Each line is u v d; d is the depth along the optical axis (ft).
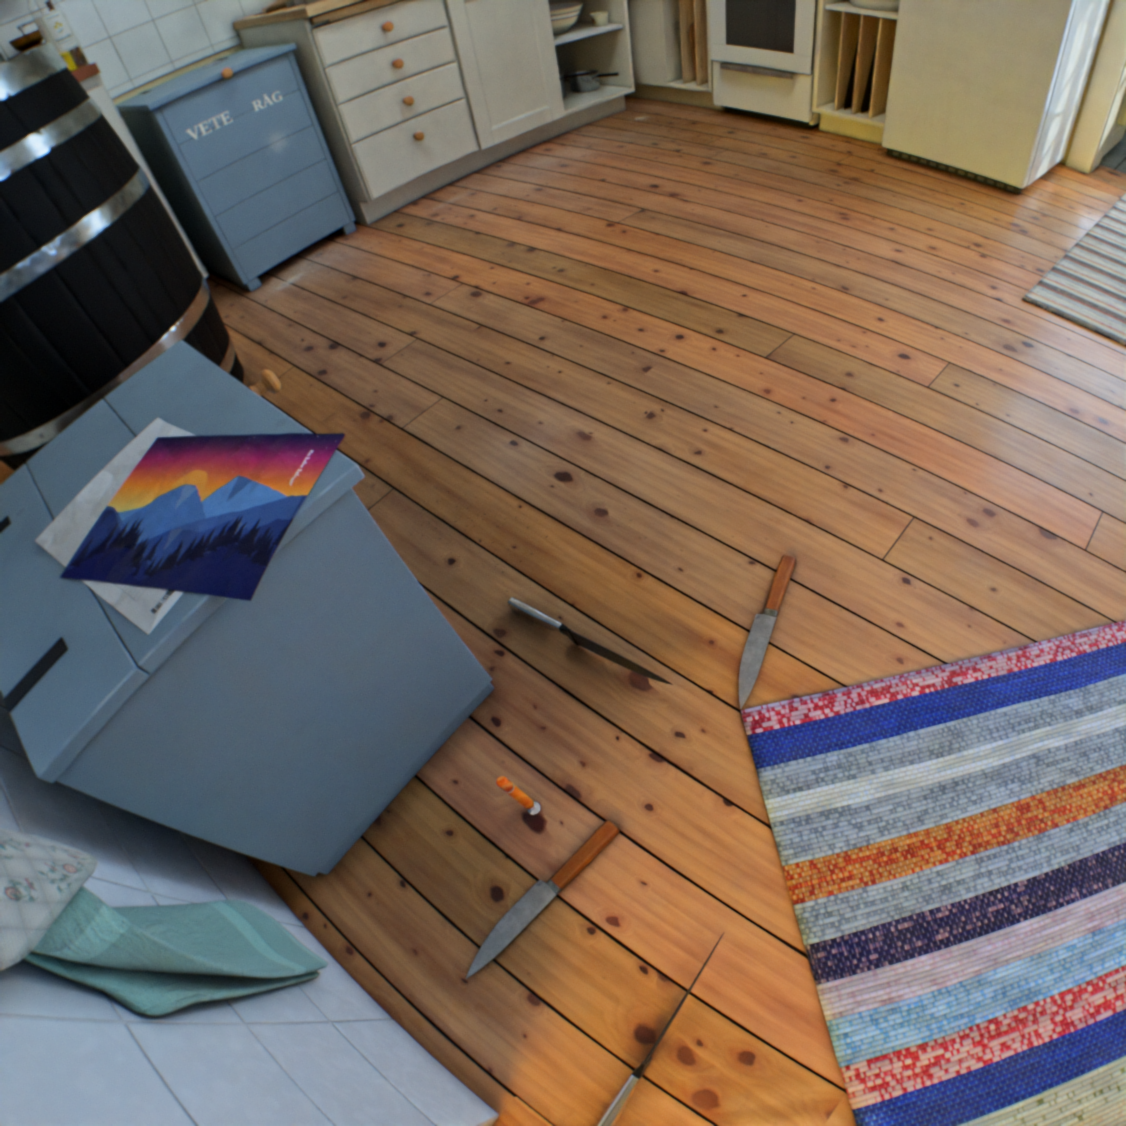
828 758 3.159
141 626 1.523
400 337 5.010
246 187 4.923
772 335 4.987
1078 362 5.006
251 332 5.194
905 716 3.286
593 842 2.873
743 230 6.000
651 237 5.901
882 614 3.627
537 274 5.519
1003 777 3.120
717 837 2.958
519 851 2.876
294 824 2.361
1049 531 3.996
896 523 3.976
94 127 2.460
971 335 5.111
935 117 6.577
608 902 2.776
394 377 4.705
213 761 1.869
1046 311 5.412
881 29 6.225
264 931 2.050
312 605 2.004
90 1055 0.920
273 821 2.243
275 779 2.171
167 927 1.561
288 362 4.901
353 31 4.566
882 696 3.342
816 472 4.182
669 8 7.196
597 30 6.917
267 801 2.174
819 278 5.503
